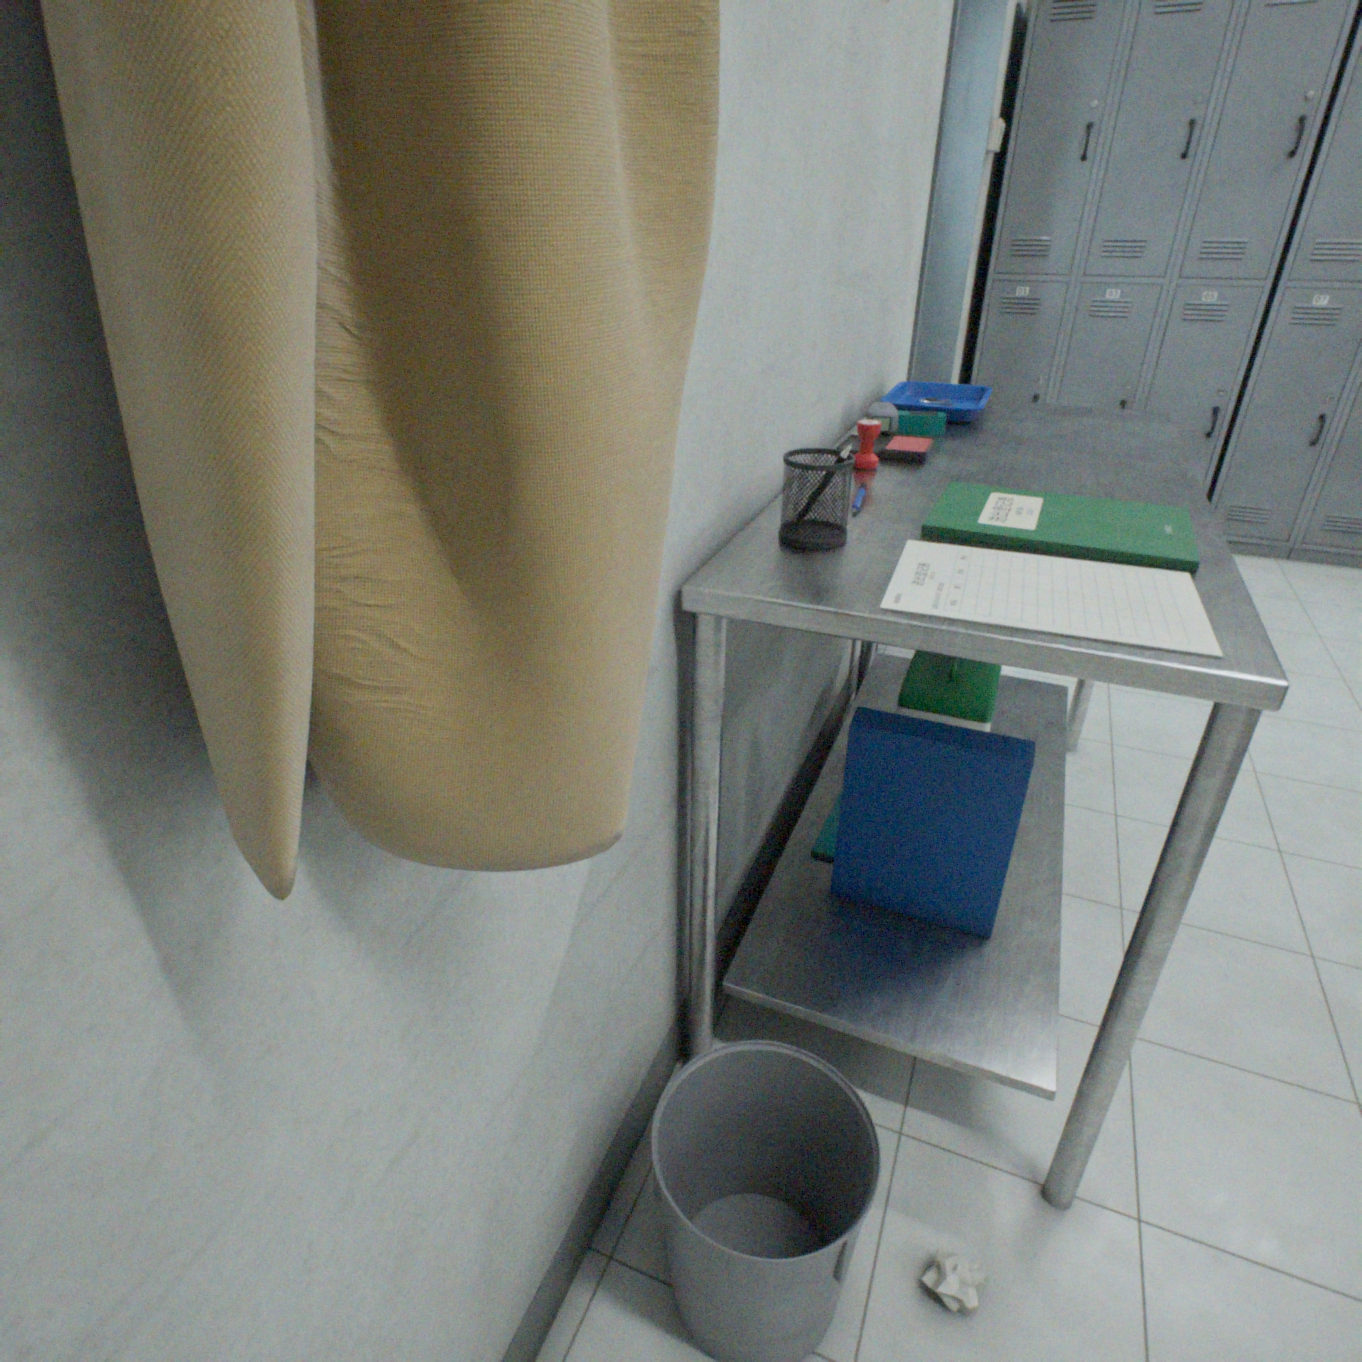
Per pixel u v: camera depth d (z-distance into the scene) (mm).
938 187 2739
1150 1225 1072
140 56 176
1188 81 2666
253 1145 468
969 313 3252
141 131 186
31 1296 361
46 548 310
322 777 423
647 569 403
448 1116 665
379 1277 615
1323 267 2738
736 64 798
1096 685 2305
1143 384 3071
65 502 313
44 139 285
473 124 278
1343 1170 1134
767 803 1536
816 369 1282
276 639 259
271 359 213
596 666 391
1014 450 1400
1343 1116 1202
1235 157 2703
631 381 348
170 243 197
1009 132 3261
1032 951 1248
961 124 2642
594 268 311
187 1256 438
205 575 258
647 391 366
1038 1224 1073
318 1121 517
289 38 189
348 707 383
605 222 310
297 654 274
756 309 980
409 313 329
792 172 1007
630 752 454
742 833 1400
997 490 1153
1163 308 2957
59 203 293
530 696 387
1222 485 3115
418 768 402
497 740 400
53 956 341
